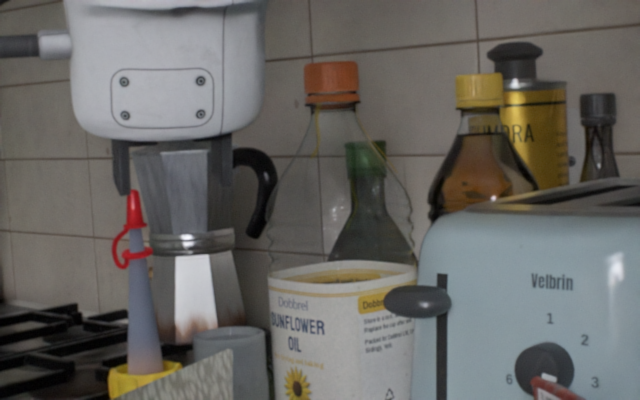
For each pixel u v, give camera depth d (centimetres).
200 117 41.1
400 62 102.6
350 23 106.4
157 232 101.2
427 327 56.6
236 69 41.4
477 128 84.5
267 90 115.3
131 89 40.2
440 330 55.7
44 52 40.6
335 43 108.0
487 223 55.0
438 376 55.8
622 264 49.8
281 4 112.6
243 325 102.5
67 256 144.6
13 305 153.7
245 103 42.2
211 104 41.2
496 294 53.4
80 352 103.7
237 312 102.1
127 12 38.9
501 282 53.2
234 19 40.5
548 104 82.8
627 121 87.4
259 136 116.9
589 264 50.4
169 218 99.6
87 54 40.3
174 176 98.5
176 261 100.1
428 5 99.8
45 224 147.4
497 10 94.7
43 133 145.5
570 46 90.2
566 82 84.7
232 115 41.9
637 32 86.0
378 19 104.0
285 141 114.3
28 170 149.0
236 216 120.7
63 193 143.7
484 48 96.0
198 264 100.3
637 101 86.6
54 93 142.8
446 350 55.4
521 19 93.2
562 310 51.1
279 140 114.9
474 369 54.3
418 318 53.1
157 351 60.4
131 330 60.1
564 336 51.0
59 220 145.0
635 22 86.1
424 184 102.2
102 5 38.5
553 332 51.4
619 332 49.8
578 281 50.6
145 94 40.3
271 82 114.8
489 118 83.4
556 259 51.3
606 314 50.0
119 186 42.8
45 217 147.3
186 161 98.3
